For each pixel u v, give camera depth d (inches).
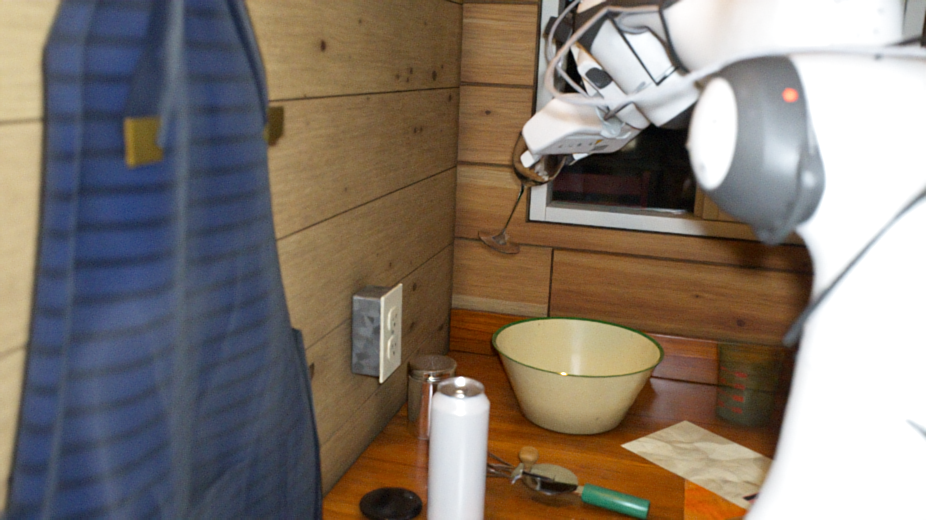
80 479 17.26
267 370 24.45
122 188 17.25
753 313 53.14
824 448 17.61
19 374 19.24
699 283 53.64
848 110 17.78
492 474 41.16
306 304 34.68
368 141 39.71
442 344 57.19
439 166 52.02
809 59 18.74
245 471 24.64
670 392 52.57
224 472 23.91
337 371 38.85
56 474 16.93
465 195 56.58
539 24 53.21
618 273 54.94
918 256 15.90
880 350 16.41
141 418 18.22
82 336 17.15
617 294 55.29
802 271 51.80
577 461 42.88
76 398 17.14
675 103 33.18
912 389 16.19
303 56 32.02
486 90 54.50
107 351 17.42
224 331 22.23
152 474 18.84
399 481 40.09
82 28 16.05
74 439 17.15
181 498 20.77
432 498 35.56
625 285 55.00
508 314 57.23
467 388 35.19
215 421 22.94
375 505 36.83
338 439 39.81
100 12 16.73
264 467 25.45
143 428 18.33
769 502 19.11
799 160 17.58
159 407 18.80
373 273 42.26
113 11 16.86
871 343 16.52
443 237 54.61
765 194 18.19
